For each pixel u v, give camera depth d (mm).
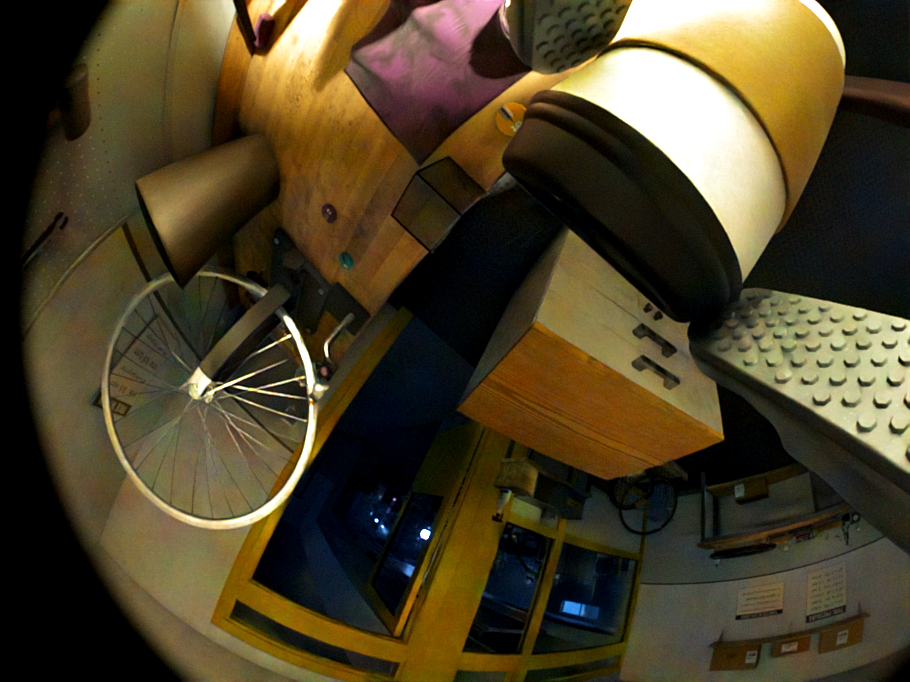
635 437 870
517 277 1596
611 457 1002
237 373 972
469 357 2169
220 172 287
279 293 550
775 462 2234
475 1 217
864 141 623
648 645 1558
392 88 293
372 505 10973
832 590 785
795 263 1094
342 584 1712
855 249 912
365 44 253
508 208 1358
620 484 2862
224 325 920
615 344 781
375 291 561
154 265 320
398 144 353
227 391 892
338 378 1435
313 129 357
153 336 389
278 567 1656
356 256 513
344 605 1420
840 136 677
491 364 901
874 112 267
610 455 992
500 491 1780
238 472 764
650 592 2152
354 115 334
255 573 1149
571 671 1393
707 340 57
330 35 251
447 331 2046
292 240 544
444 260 1651
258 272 699
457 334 2036
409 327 2150
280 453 993
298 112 339
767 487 2070
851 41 392
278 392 1125
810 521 1299
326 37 253
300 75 295
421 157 357
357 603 1393
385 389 3076
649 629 1738
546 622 3064
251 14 178
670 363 872
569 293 812
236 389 938
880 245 826
